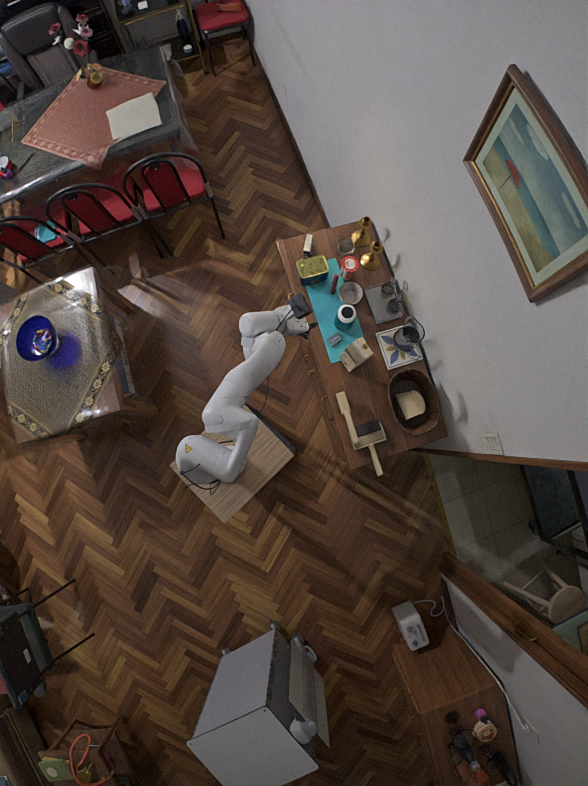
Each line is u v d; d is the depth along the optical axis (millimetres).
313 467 2347
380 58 999
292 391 2404
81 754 1716
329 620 2226
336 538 2292
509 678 1431
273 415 2388
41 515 2317
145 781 2058
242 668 1838
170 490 2336
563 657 1018
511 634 1322
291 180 2589
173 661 2193
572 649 996
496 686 1493
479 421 1247
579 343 680
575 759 913
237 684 1690
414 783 2044
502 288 894
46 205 1610
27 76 1963
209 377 2420
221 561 2280
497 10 518
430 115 897
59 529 2305
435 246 1172
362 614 2228
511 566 2247
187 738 2114
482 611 1605
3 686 1871
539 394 868
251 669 1778
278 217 2552
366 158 1448
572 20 398
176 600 2248
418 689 1684
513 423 1029
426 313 1428
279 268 2504
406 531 2291
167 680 2174
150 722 2129
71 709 2134
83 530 2305
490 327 1011
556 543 1947
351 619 2225
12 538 2296
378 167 1371
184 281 2501
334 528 2300
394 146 1174
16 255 2556
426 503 2311
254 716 1355
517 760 1465
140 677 2176
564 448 815
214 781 2064
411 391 1490
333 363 1561
